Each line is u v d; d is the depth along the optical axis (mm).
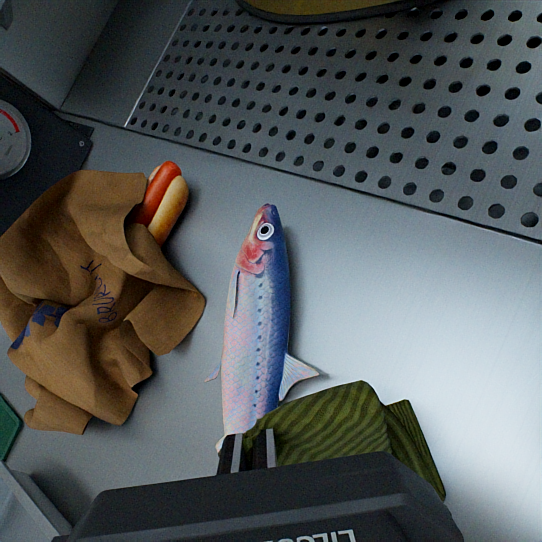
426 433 272
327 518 123
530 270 271
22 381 486
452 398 271
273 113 419
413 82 353
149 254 361
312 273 346
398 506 123
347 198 351
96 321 374
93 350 383
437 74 345
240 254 341
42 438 442
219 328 375
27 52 578
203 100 477
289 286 328
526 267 272
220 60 483
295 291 349
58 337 353
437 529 124
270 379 313
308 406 214
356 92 379
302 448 219
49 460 428
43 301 394
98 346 390
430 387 279
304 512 124
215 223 413
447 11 358
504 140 303
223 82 469
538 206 280
